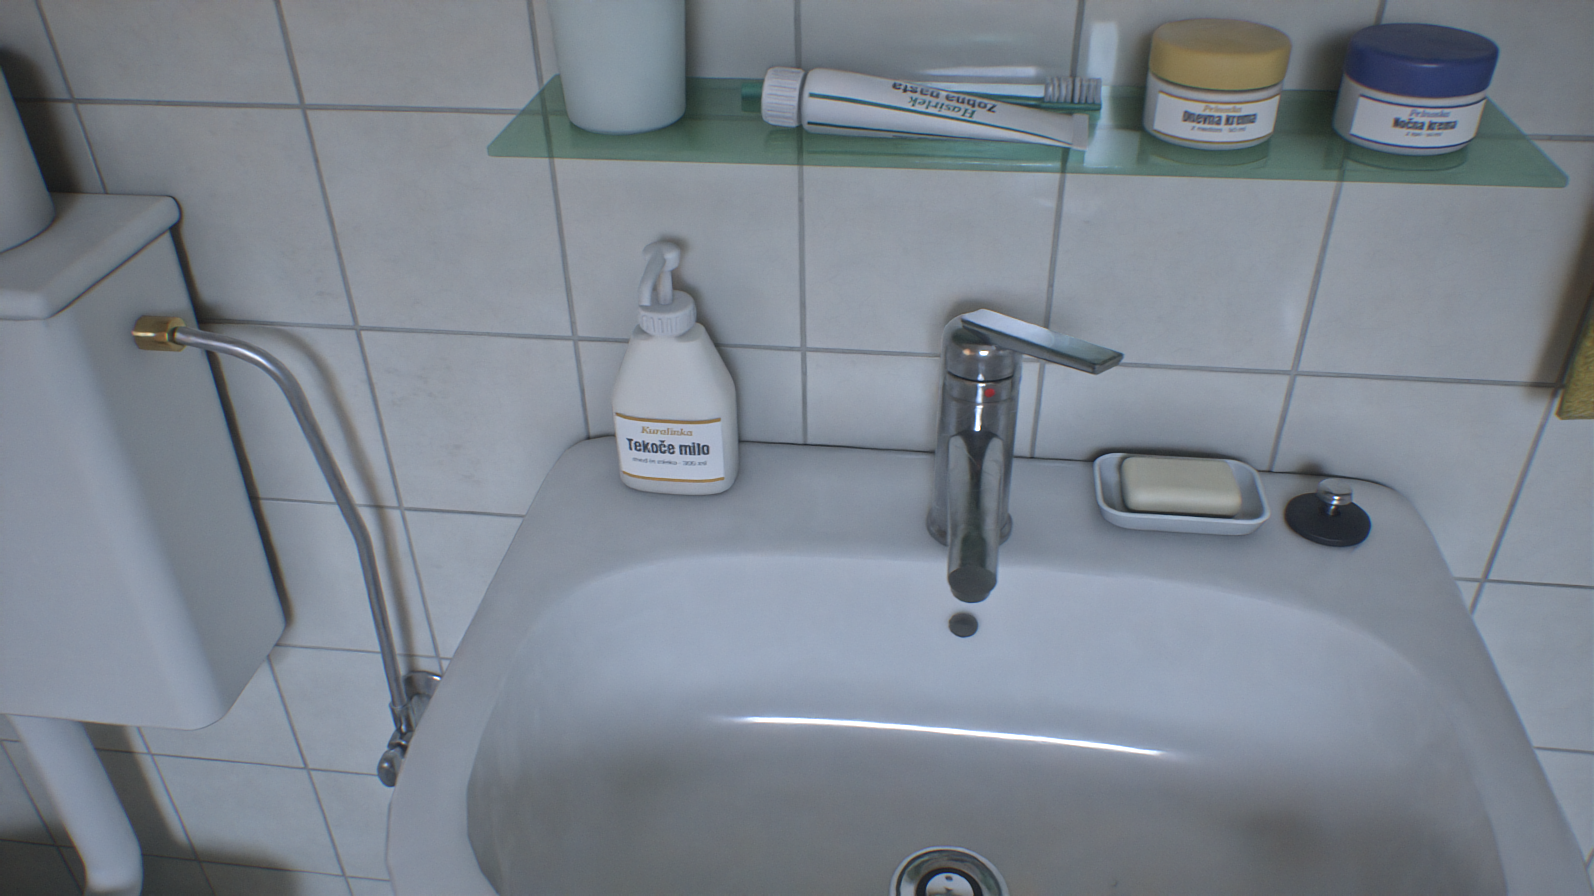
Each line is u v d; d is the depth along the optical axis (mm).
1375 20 636
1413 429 763
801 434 827
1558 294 703
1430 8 629
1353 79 575
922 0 660
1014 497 773
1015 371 673
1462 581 822
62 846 1223
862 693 778
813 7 670
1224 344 749
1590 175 664
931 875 708
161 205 774
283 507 928
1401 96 559
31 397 717
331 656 1013
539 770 687
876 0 663
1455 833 593
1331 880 677
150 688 856
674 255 707
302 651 1014
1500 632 841
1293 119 669
